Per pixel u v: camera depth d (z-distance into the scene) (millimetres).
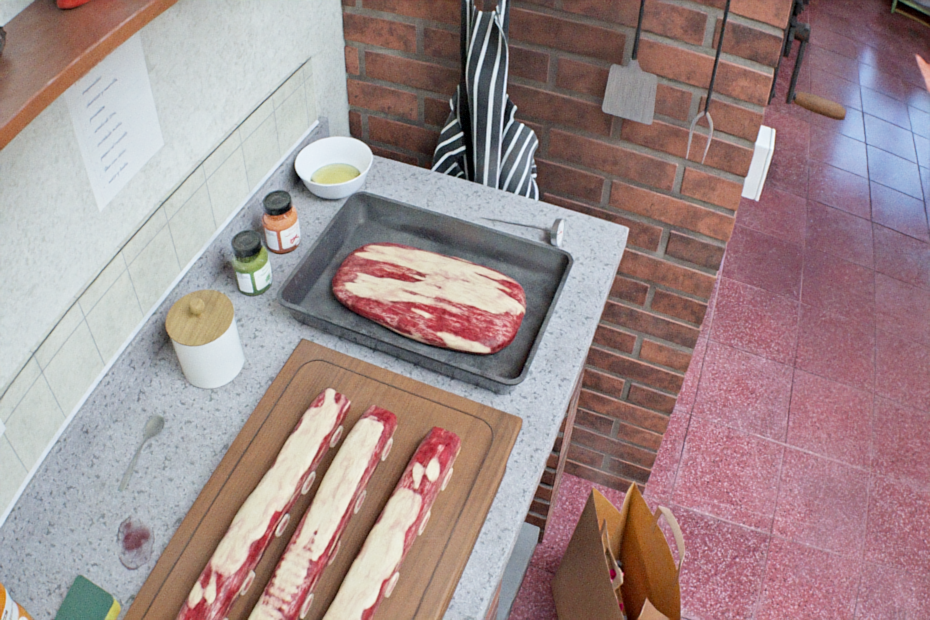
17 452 850
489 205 1368
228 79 1129
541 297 1217
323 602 830
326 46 1389
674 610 1400
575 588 1641
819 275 2612
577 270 1263
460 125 1411
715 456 2096
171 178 1066
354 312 1185
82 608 796
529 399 1085
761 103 1189
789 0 1055
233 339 1059
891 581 1793
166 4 667
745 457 2093
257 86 1213
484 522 947
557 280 1236
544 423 1058
